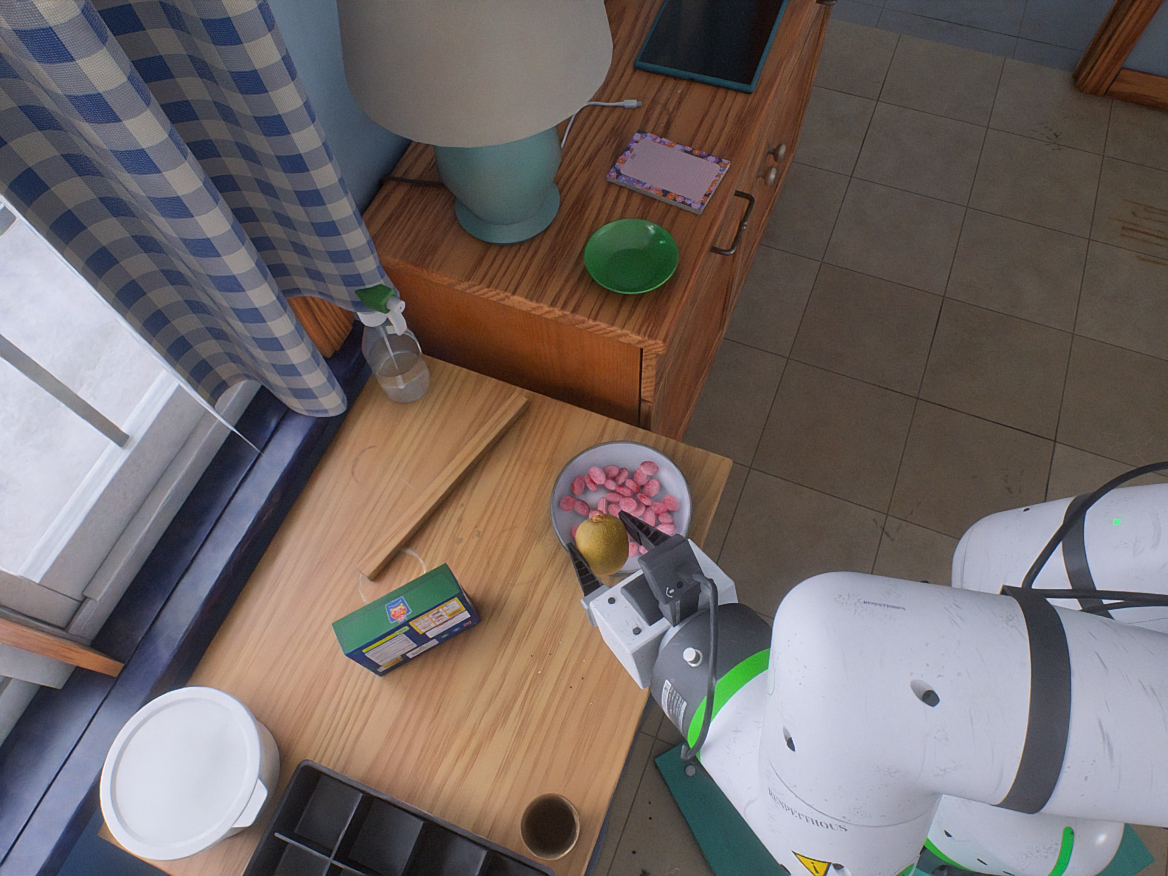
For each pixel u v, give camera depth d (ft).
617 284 3.038
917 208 6.738
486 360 3.737
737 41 3.579
